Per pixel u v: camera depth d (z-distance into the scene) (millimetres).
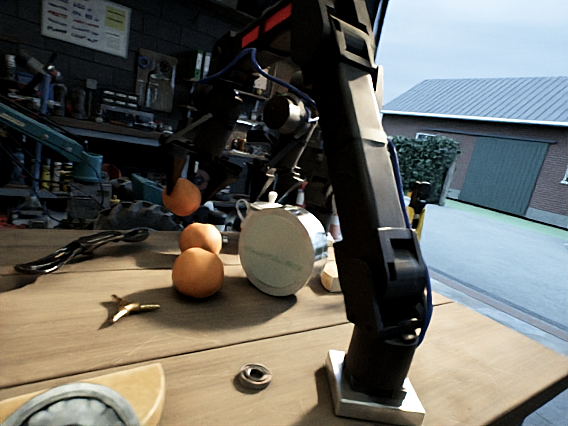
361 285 326
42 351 336
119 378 281
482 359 485
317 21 379
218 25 4159
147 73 3876
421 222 704
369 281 319
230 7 3887
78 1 3387
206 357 376
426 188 679
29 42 3287
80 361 333
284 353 410
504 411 385
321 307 547
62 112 2962
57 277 477
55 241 592
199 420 294
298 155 739
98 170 1987
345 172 364
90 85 3613
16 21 3199
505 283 3928
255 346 413
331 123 383
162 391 279
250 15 4033
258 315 485
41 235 605
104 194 2040
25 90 2854
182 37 3985
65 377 311
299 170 836
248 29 526
